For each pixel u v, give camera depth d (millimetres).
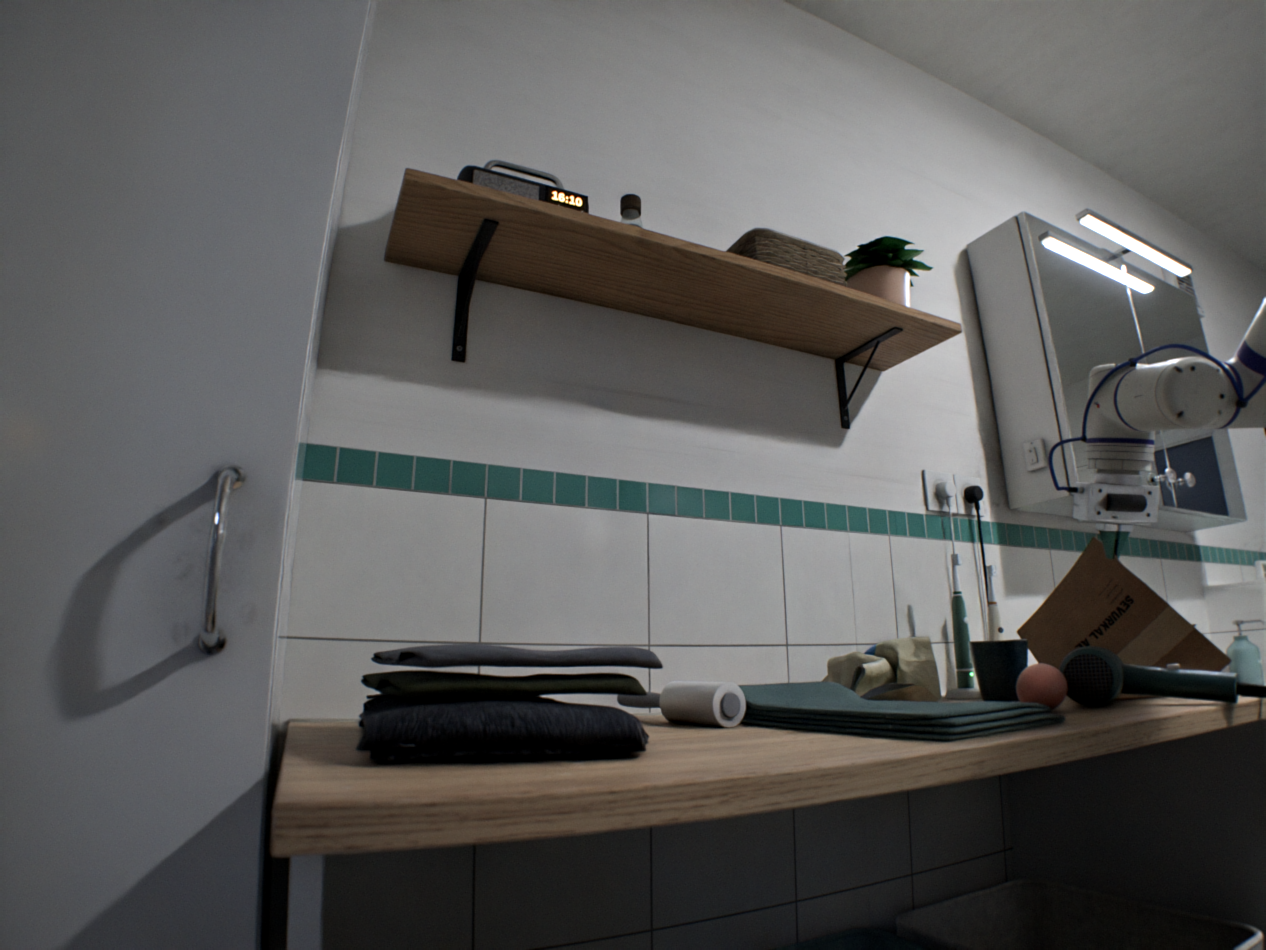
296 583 833
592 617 989
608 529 1032
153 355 520
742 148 1368
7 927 392
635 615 1018
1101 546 1084
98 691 452
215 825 464
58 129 522
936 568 1307
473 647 548
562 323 1092
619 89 1266
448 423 974
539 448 1025
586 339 1103
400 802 364
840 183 1475
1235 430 2101
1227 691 746
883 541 1263
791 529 1177
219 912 450
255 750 488
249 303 562
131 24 567
